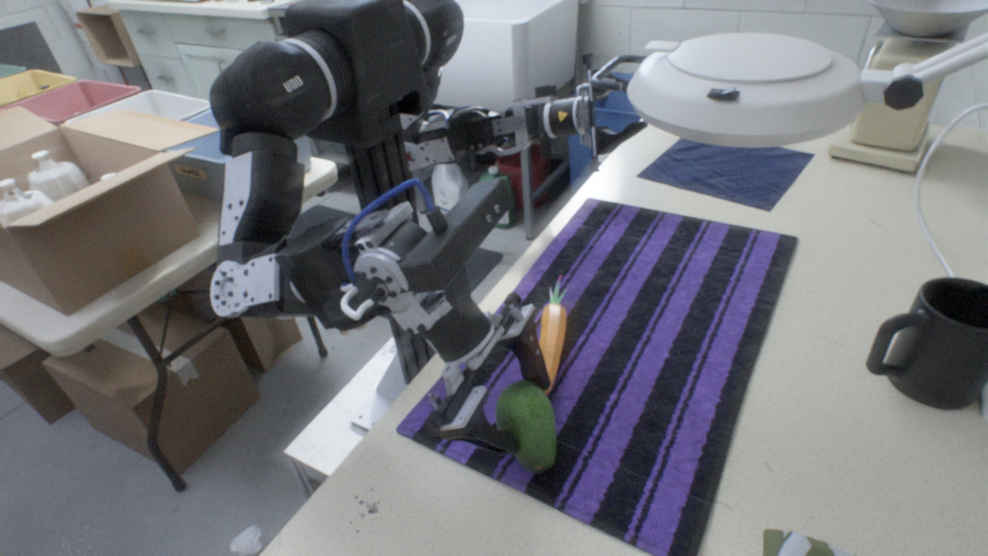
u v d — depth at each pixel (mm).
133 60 3212
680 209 887
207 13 2592
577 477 530
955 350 517
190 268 1205
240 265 588
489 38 1967
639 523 490
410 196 881
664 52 523
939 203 838
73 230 1043
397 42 727
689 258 779
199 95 3044
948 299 566
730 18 2093
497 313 723
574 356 652
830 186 902
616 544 481
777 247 782
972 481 498
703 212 875
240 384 1776
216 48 2754
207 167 1306
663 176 972
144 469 1680
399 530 508
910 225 802
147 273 1166
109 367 1599
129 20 2990
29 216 962
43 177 1240
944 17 768
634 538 480
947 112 1586
